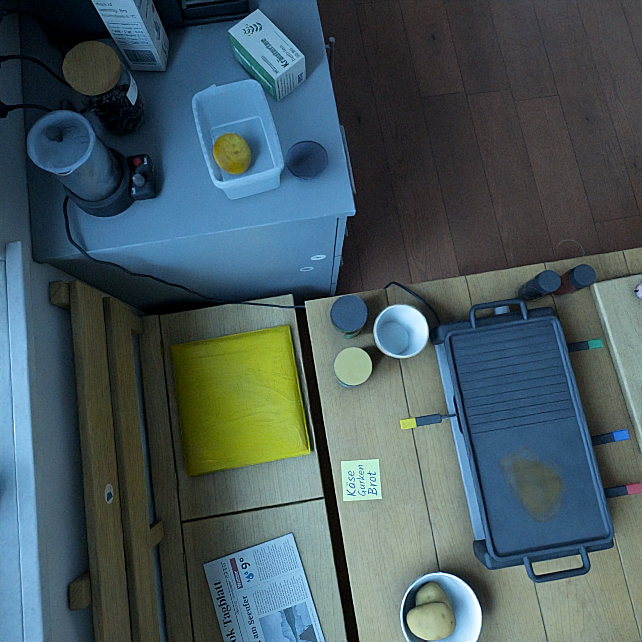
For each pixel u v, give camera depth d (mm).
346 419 924
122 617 841
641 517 893
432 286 972
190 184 849
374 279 1748
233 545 1154
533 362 846
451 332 850
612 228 1786
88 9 824
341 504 896
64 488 813
